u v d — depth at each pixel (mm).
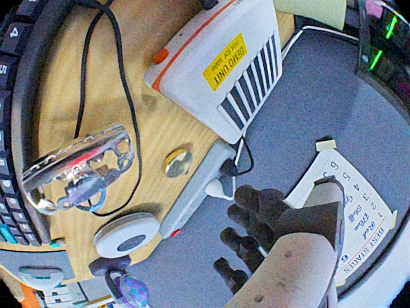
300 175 228
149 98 118
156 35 83
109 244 149
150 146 153
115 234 153
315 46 212
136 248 226
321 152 206
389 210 83
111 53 69
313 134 221
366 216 124
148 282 425
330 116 202
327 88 204
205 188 260
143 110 121
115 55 73
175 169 190
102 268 175
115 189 146
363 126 155
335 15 62
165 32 86
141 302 156
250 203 96
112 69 78
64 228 100
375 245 82
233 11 64
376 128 133
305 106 233
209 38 70
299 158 233
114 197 151
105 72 75
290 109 250
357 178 155
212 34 69
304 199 213
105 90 84
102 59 67
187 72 76
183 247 347
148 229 211
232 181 301
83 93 69
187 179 266
